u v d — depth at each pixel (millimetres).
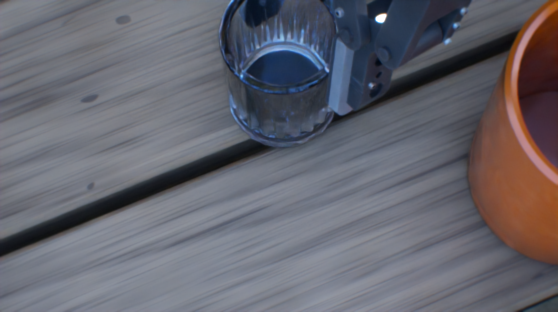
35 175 441
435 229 431
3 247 447
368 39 356
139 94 451
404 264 427
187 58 455
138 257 430
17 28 461
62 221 447
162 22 461
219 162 460
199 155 444
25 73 455
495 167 380
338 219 433
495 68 452
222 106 449
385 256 429
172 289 426
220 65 454
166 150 443
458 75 451
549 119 438
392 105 447
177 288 426
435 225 432
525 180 357
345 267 428
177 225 434
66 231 436
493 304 422
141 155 443
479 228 431
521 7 460
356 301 423
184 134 445
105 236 433
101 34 459
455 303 422
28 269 430
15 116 449
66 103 450
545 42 385
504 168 370
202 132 445
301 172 440
